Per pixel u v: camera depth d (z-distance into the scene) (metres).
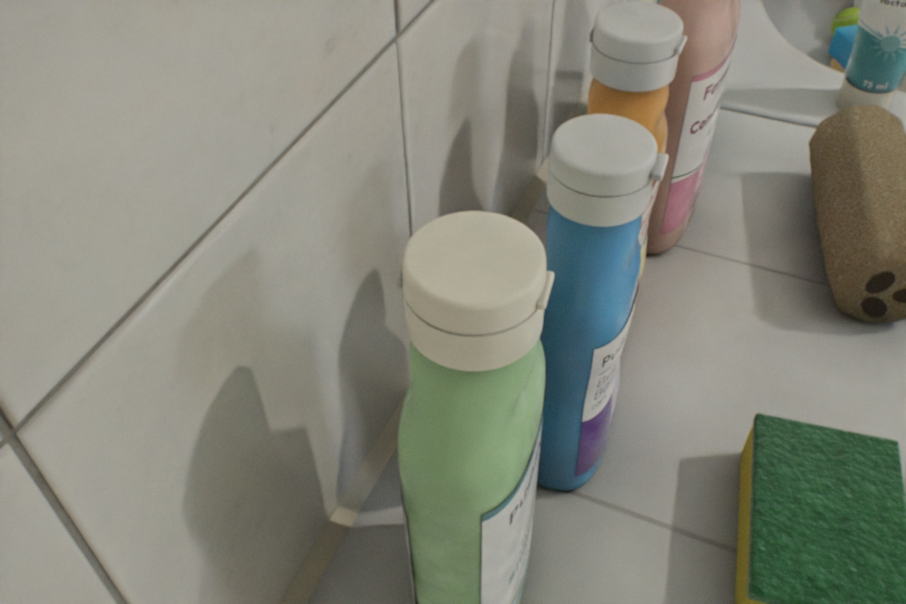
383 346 0.400
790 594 0.339
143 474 0.246
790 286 0.511
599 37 0.367
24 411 0.195
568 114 0.625
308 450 0.352
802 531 0.358
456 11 0.370
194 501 0.277
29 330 0.189
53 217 0.187
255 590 0.341
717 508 0.405
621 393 0.456
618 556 0.389
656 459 0.426
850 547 0.353
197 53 0.217
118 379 0.223
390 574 0.385
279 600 0.367
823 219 0.506
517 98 0.493
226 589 0.316
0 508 0.197
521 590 0.350
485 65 0.425
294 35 0.256
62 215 0.189
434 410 0.247
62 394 0.206
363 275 0.355
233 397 0.282
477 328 0.224
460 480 0.249
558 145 0.303
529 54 0.491
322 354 0.338
